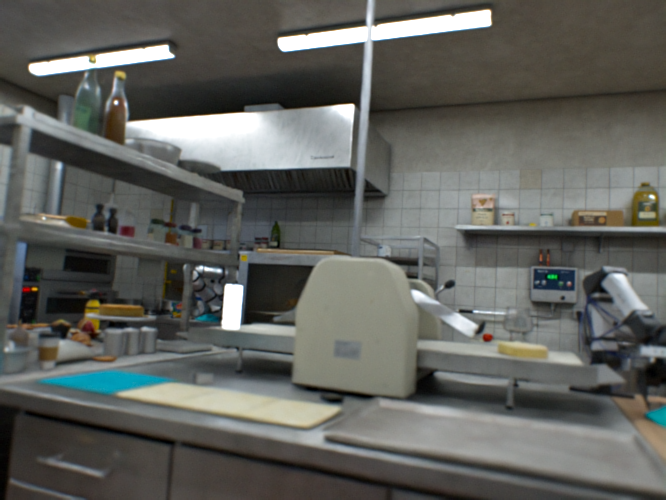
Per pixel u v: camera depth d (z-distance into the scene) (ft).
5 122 4.608
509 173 12.962
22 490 4.155
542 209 12.591
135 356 6.454
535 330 12.358
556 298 11.944
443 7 9.148
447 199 13.454
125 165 5.969
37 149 5.479
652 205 11.117
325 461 3.170
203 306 14.171
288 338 5.523
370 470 3.064
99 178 17.006
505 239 12.829
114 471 3.850
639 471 3.052
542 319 12.331
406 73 11.919
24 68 13.054
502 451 3.285
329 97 13.674
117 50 11.544
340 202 14.532
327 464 3.163
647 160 11.896
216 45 11.142
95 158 5.718
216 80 13.030
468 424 3.957
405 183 13.911
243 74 12.560
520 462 3.078
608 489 2.685
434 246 12.399
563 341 12.115
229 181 15.392
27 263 5.689
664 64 10.704
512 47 10.405
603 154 12.242
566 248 12.177
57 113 14.699
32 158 14.744
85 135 5.250
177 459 3.665
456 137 13.552
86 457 3.958
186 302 8.140
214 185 7.355
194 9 9.746
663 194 11.698
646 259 11.686
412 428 3.723
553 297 11.970
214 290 13.797
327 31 10.047
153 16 10.099
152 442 3.766
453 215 13.353
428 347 5.357
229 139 12.346
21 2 9.895
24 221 4.653
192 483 3.600
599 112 12.371
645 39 9.779
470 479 2.859
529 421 4.003
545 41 10.088
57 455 4.063
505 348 5.088
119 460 3.844
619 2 8.666
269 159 11.889
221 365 6.169
